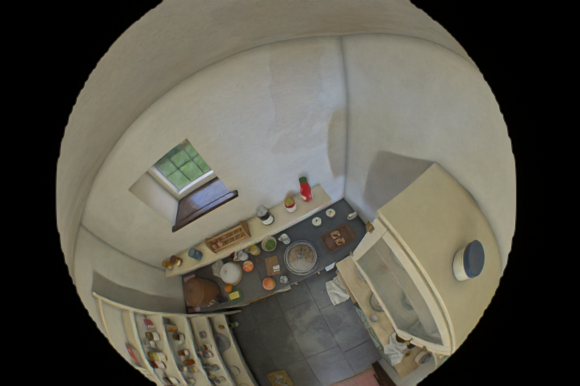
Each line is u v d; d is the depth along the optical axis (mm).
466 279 108
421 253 229
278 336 1310
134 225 624
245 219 1051
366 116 606
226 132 570
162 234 794
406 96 336
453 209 241
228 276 1124
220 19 72
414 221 279
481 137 115
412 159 468
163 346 383
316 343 1154
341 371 774
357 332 1110
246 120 569
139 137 379
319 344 1136
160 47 60
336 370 806
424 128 340
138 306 541
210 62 301
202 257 949
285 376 821
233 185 792
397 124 456
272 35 242
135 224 624
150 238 762
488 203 137
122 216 535
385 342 516
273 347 1210
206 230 961
